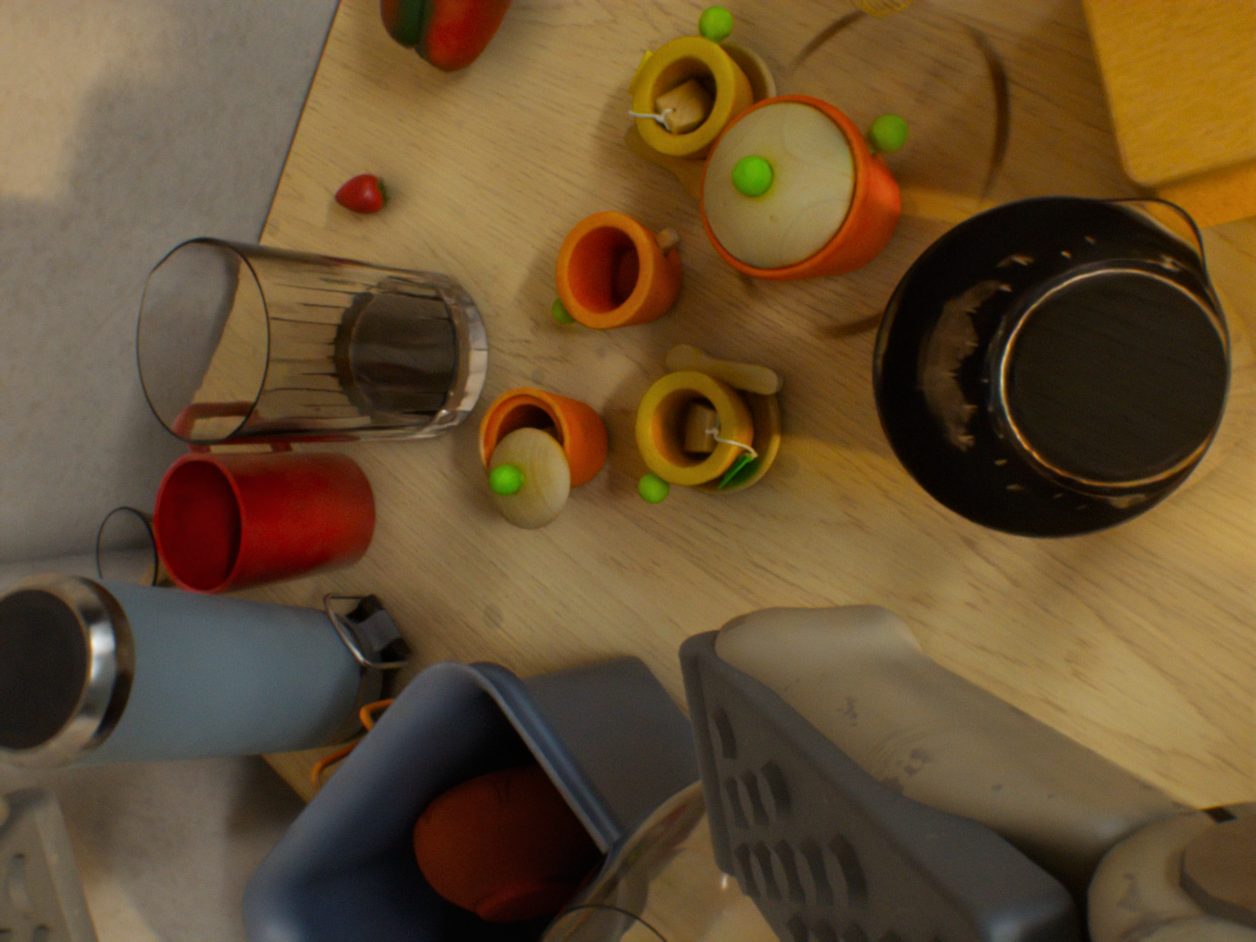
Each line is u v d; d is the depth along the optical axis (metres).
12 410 0.762
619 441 0.561
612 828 0.415
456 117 0.614
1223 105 0.317
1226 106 0.317
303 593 0.690
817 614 0.064
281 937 0.515
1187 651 0.423
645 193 0.549
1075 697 0.446
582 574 0.575
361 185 0.624
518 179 0.591
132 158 0.739
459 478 0.619
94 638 0.427
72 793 0.645
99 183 0.729
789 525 0.511
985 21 0.458
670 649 0.547
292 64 0.800
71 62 0.673
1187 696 0.423
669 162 0.522
